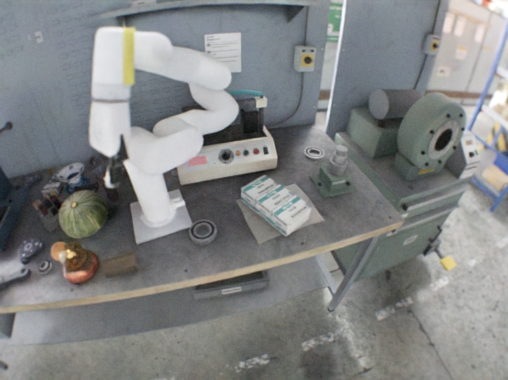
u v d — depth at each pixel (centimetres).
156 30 84.6
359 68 119.9
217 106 76.4
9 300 55.2
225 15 88.5
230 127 105.3
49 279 62.7
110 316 118.6
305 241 77.2
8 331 72.3
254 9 89.7
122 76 42.0
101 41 37.4
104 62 39.0
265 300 130.9
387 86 131.9
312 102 126.4
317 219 83.8
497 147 274.7
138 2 66.4
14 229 75.6
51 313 114.4
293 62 109.5
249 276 141.0
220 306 127.8
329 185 91.2
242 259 72.3
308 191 94.2
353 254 144.1
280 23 96.1
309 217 84.4
